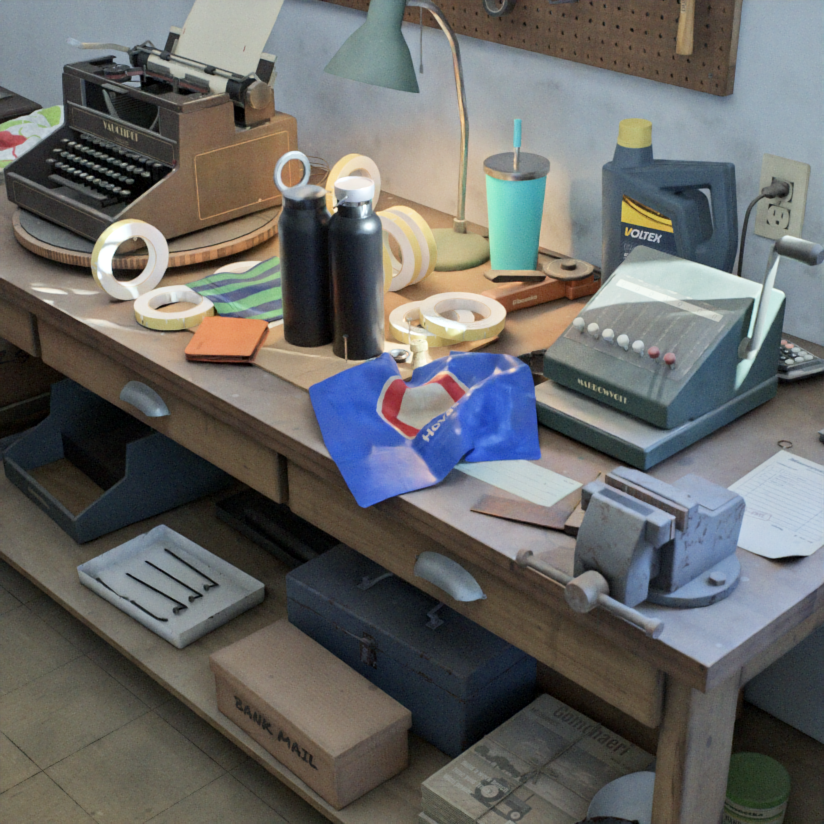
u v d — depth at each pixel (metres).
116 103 2.383
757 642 1.447
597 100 2.159
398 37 2.043
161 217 2.229
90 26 3.126
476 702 2.187
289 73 2.676
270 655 2.287
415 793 2.168
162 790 2.461
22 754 2.544
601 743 2.133
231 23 2.369
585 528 1.425
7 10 3.366
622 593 1.407
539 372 1.885
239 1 2.372
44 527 2.825
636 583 1.413
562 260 2.186
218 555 2.733
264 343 2.020
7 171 2.384
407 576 1.750
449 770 2.084
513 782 2.062
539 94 2.239
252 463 1.928
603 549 1.411
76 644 2.819
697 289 1.787
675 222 1.947
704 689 1.404
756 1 1.906
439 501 1.656
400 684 2.259
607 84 2.135
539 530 1.601
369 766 2.148
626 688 1.522
